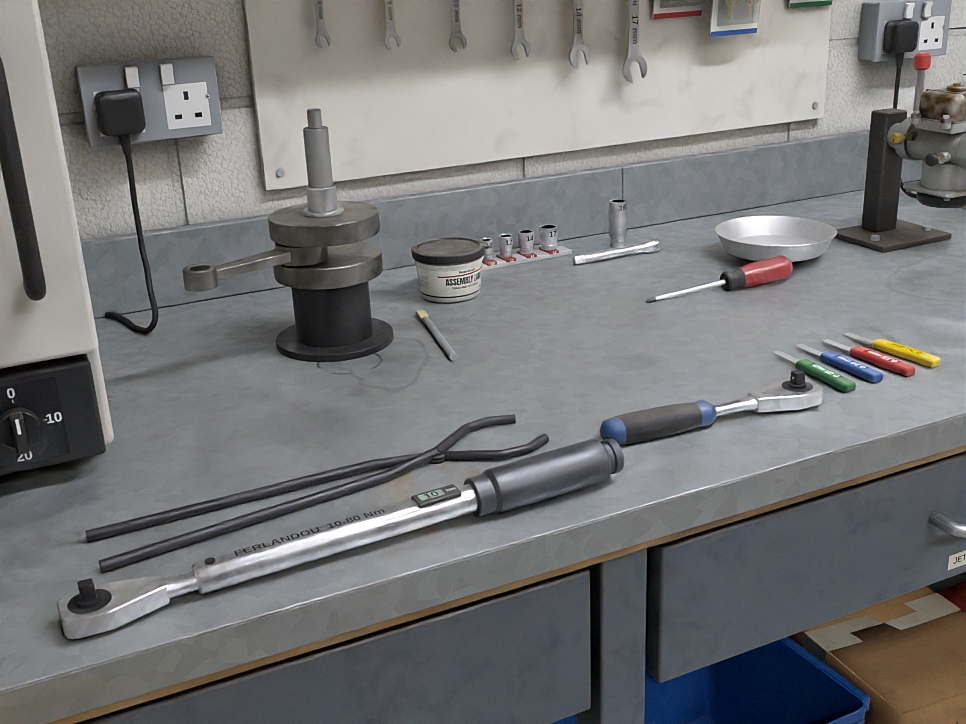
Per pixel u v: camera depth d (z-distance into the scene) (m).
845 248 1.420
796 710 1.466
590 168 1.516
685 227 1.551
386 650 0.792
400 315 1.237
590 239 1.510
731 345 1.108
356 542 0.750
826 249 1.419
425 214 1.409
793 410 0.954
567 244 1.491
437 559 0.748
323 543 0.739
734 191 1.615
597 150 1.512
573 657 0.875
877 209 1.445
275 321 1.234
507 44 1.391
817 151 1.661
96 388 0.888
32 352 0.824
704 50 1.523
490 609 0.823
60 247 0.809
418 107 1.365
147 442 0.944
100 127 1.180
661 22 1.479
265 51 1.263
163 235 1.271
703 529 0.845
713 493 0.835
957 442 0.944
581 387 1.021
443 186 1.427
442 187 1.427
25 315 0.813
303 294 1.112
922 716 1.367
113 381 1.081
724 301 1.239
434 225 1.419
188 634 0.678
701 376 1.034
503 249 1.404
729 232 1.431
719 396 0.989
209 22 1.238
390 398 1.014
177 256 1.286
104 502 0.844
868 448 0.896
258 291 1.350
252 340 1.177
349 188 1.371
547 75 1.429
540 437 0.903
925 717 1.370
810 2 1.568
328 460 0.898
